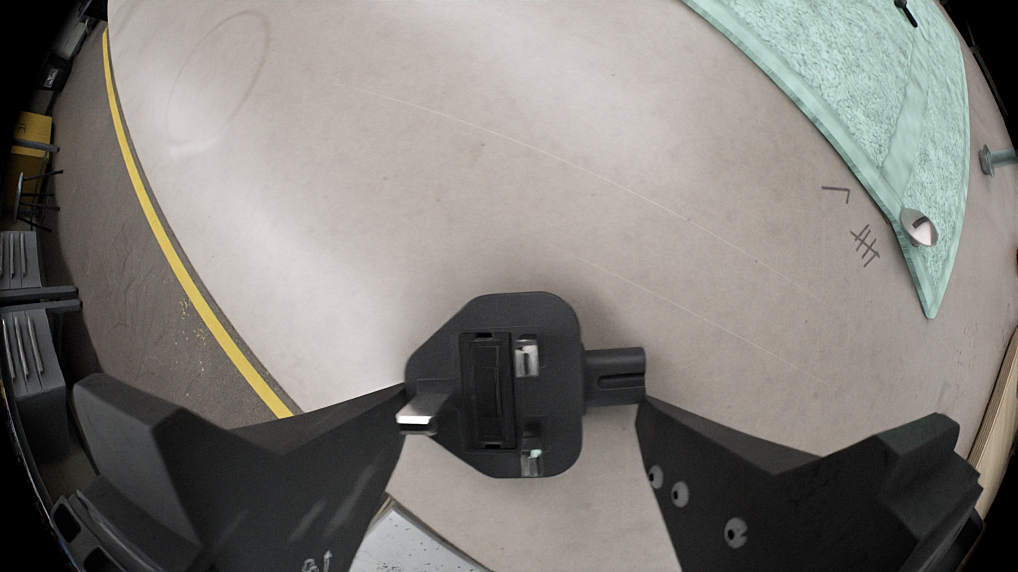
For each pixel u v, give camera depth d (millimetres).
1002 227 85
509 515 114
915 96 90
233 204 116
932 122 90
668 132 106
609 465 111
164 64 117
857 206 101
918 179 93
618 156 107
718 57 103
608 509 112
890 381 102
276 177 114
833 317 104
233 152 115
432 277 112
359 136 112
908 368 101
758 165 104
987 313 92
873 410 104
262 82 113
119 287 927
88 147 941
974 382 95
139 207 905
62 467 604
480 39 108
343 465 65
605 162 107
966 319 96
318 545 54
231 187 115
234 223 116
